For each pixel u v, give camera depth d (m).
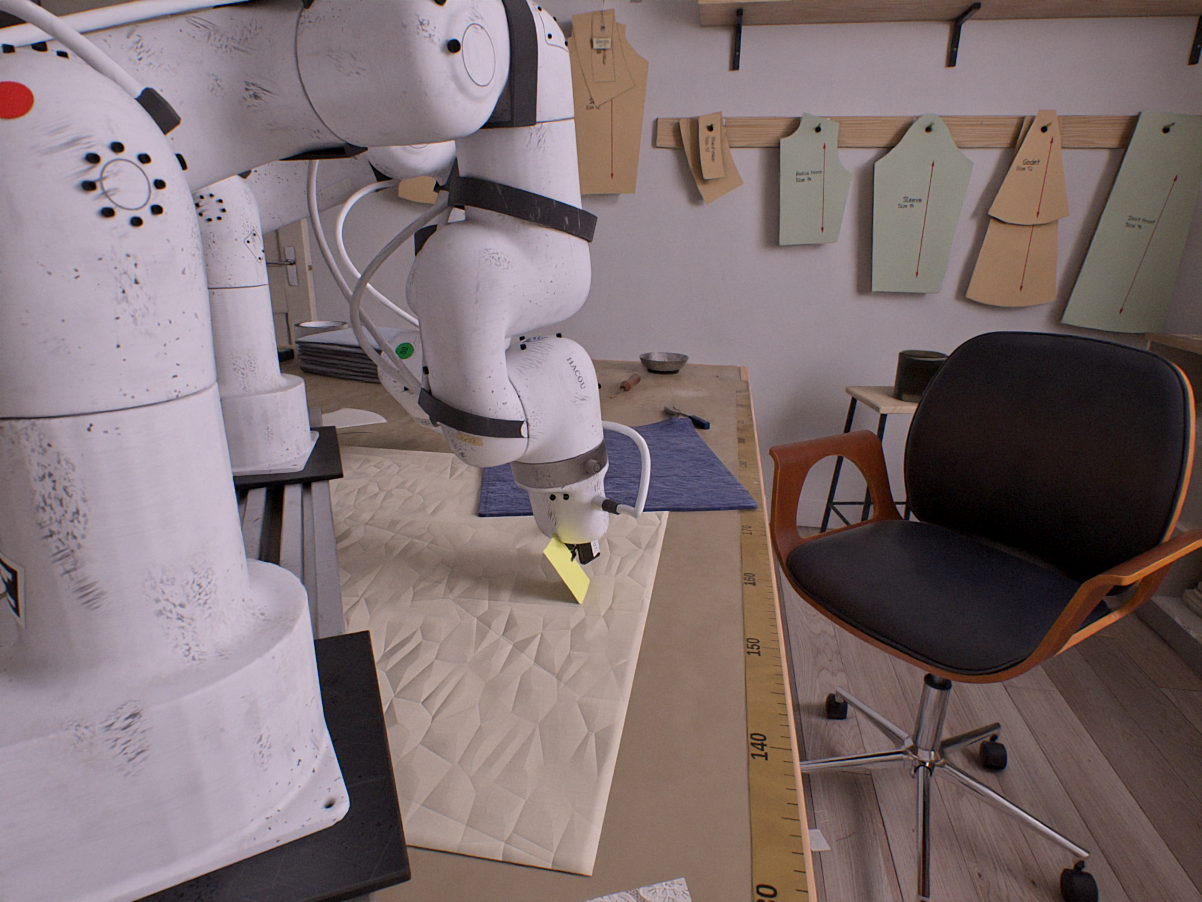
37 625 0.242
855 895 1.291
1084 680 1.918
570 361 0.509
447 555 0.613
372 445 0.914
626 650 0.480
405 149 0.673
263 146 0.395
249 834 0.271
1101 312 2.399
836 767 1.444
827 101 2.414
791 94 2.426
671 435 0.961
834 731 1.714
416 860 0.320
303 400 0.714
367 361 1.252
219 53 0.361
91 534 0.233
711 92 2.468
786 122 2.438
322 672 0.378
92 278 0.213
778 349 2.702
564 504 0.542
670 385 1.279
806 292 2.619
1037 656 0.962
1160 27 2.185
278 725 0.278
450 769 0.373
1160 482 1.130
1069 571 1.286
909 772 1.447
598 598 0.546
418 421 0.817
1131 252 2.328
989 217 2.436
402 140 0.375
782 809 0.351
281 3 0.364
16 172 0.196
